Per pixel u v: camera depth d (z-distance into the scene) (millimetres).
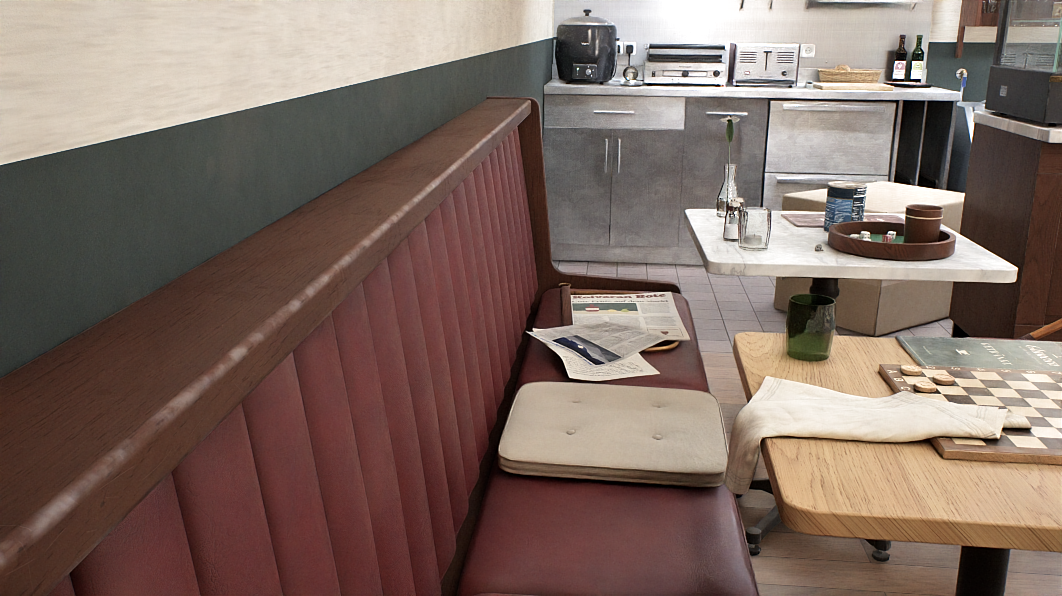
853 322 4178
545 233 2999
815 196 4327
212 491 734
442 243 1633
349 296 1107
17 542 443
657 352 2415
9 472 504
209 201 958
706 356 3854
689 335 2576
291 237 1043
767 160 5104
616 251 5329
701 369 2354
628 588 1432
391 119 1710
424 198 1330
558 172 5188
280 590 839
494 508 1645
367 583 1058
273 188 1134
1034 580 2343
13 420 567
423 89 1980
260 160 1090
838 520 1032
